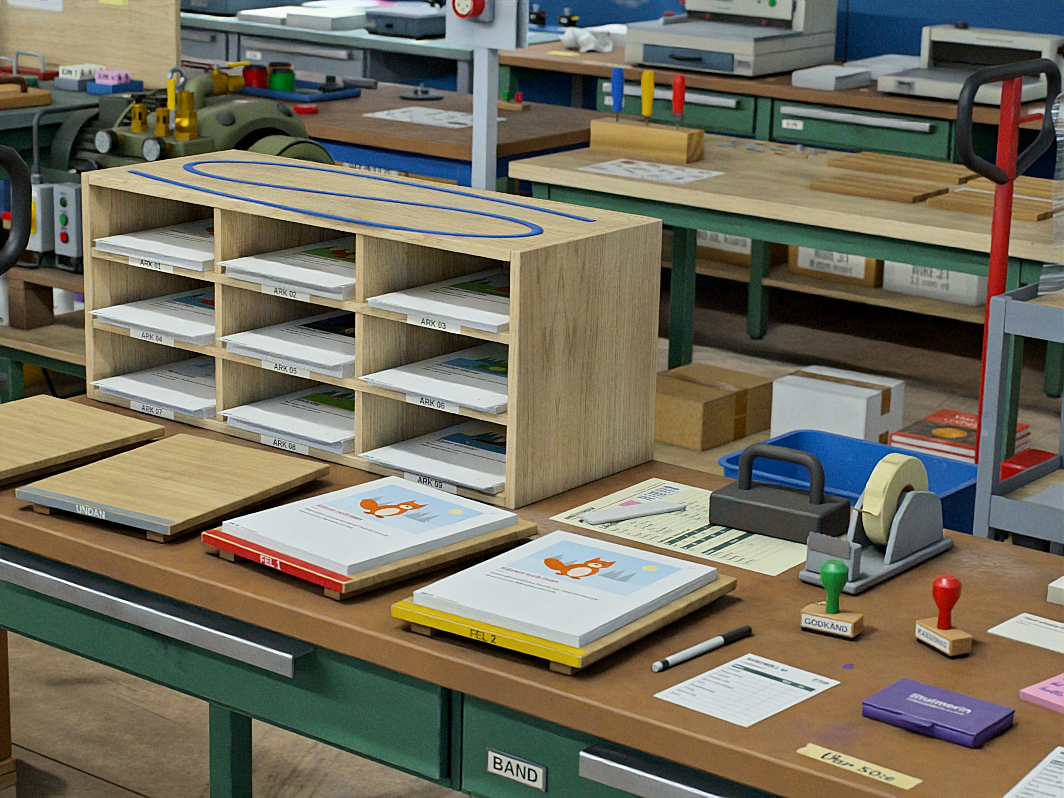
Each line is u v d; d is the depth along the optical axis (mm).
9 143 5629
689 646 2314
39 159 5463
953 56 7147
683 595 2378
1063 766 2056
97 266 3099
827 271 7354
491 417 2717
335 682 2434
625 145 5577
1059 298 3977
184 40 8724
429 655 2288
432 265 2899
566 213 2866
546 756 2274
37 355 5455
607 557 2450
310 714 2466
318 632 2377
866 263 7255
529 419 2712
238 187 2988
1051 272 3958
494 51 5386
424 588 2345
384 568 2435
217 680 2545
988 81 4263
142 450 2823
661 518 2703
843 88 7136
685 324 5997
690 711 2156
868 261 7249
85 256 3092
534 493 2745
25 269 5517
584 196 5389
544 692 2206
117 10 6035
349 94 6238
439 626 2300
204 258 2970
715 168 5427
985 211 4944
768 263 7381
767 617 2399
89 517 2656
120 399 3103
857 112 7044
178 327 3012
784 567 2548
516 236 2720
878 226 4881
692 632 2352
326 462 2885
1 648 3807
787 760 2055
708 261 7596
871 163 5451
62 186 5395
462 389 2767
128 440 2883
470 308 2756
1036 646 2338
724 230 5172
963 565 2571
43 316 5564
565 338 2739
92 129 5536
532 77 7934
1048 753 2084
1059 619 2415
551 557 2446
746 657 2288
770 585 2493
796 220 5001
